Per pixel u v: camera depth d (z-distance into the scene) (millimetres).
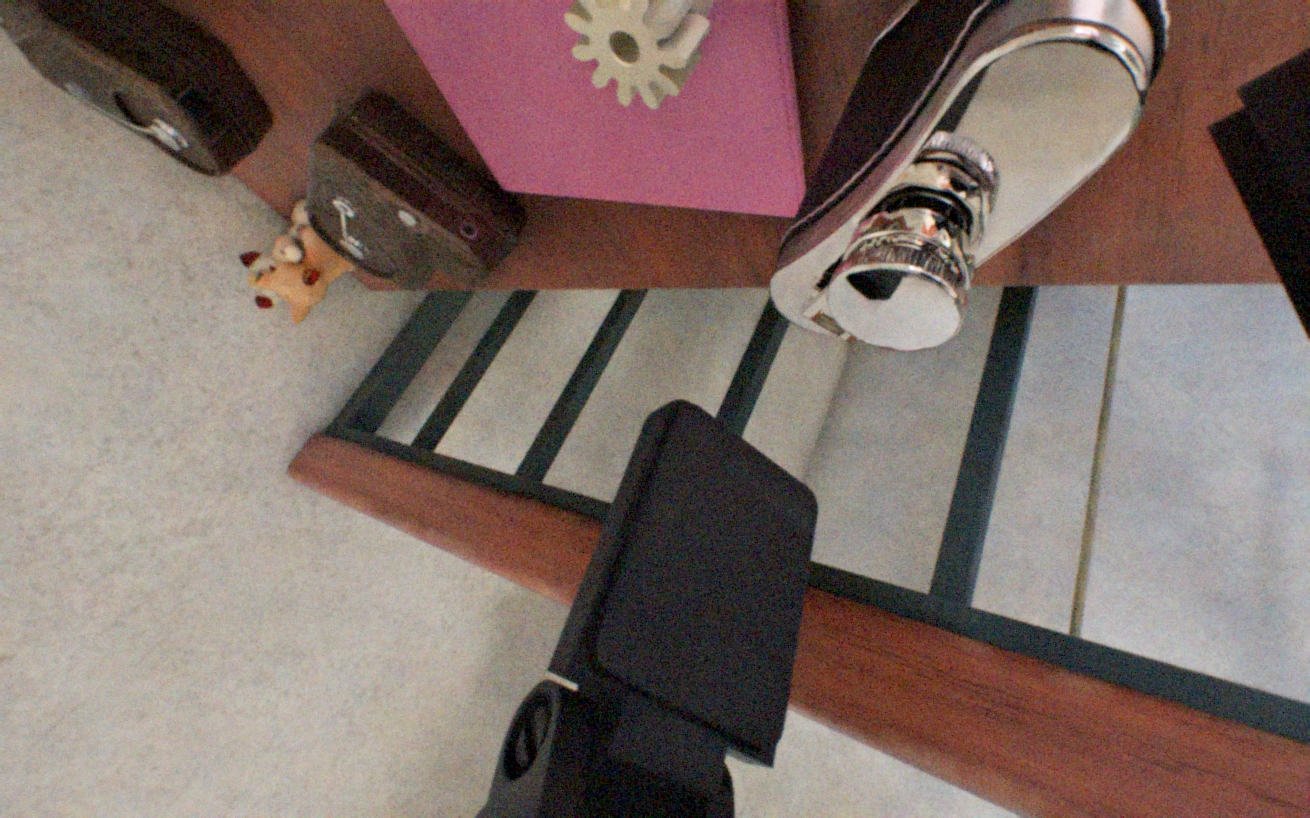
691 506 79
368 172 244
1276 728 144
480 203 267
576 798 60
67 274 342
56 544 350
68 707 361
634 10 133
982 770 159
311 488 420
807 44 162
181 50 260
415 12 199
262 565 437
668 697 67
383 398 470
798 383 1133
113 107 283
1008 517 980
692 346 843
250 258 372
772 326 308
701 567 76
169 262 377
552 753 62
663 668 68
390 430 504
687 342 832
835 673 188
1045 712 159
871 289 83
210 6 254
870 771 872
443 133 261
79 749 367
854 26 153
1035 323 1154
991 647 175
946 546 208
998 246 86
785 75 163
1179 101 137
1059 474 981
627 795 65
